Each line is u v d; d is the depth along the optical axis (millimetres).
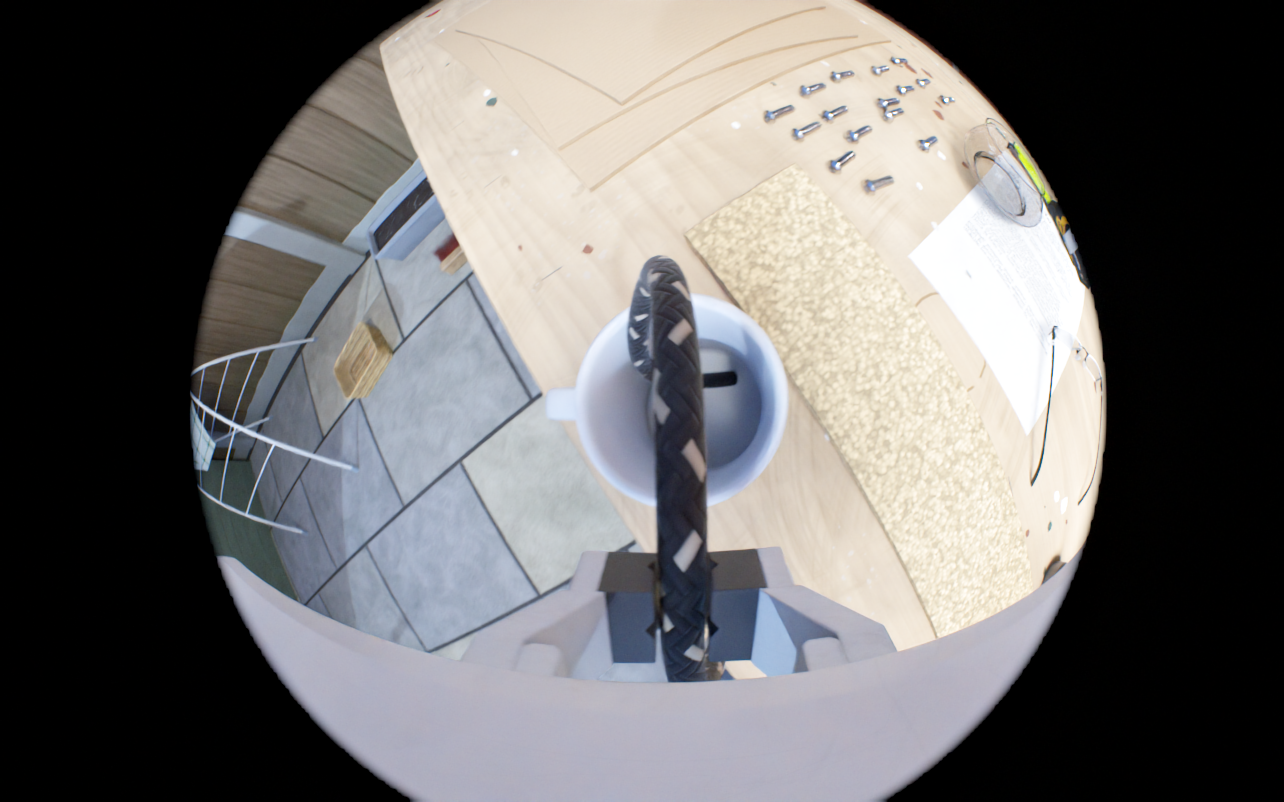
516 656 56
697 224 317
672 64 306
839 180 293
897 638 267
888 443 264
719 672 146
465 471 1328
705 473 84
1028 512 243
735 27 295
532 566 1263
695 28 304
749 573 79
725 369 301
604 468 199
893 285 266
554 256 342
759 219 289
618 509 321
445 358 1363
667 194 323
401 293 1430
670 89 318
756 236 289
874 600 275
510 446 1293
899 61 266
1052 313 240
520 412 1291
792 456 296
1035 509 241
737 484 186
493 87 367
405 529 1383
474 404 1328
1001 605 228
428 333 1386
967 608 238
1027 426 249
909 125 277
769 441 184
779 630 69
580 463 1241
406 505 1385
